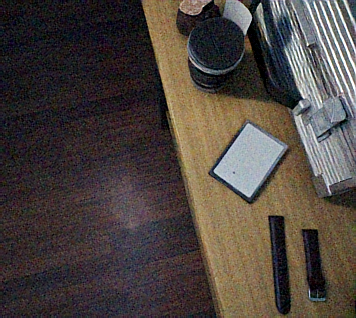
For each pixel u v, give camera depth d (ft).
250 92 1.570
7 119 4.257
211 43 1.321
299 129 1.467
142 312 3.749
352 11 1.007
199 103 1.549
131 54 4.537
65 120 4.278
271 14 1.488
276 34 1.476
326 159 1.314
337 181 1.283
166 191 4.089
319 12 1.153
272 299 1.349
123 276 3.834
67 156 4.162
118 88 4.409
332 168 1.294
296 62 1.362
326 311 1.345
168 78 1.576
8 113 4.277
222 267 1.372
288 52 1.414
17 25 4.584
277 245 1.389
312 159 1.424
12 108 4.295
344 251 1.403
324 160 1.335
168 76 1.578
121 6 4.710
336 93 1.150
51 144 4.194
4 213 3.973
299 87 1.386
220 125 1.525
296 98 1.329
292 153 1.502
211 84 1.449
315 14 1.171
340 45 1.084
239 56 1.314
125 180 4.108
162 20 1.650
